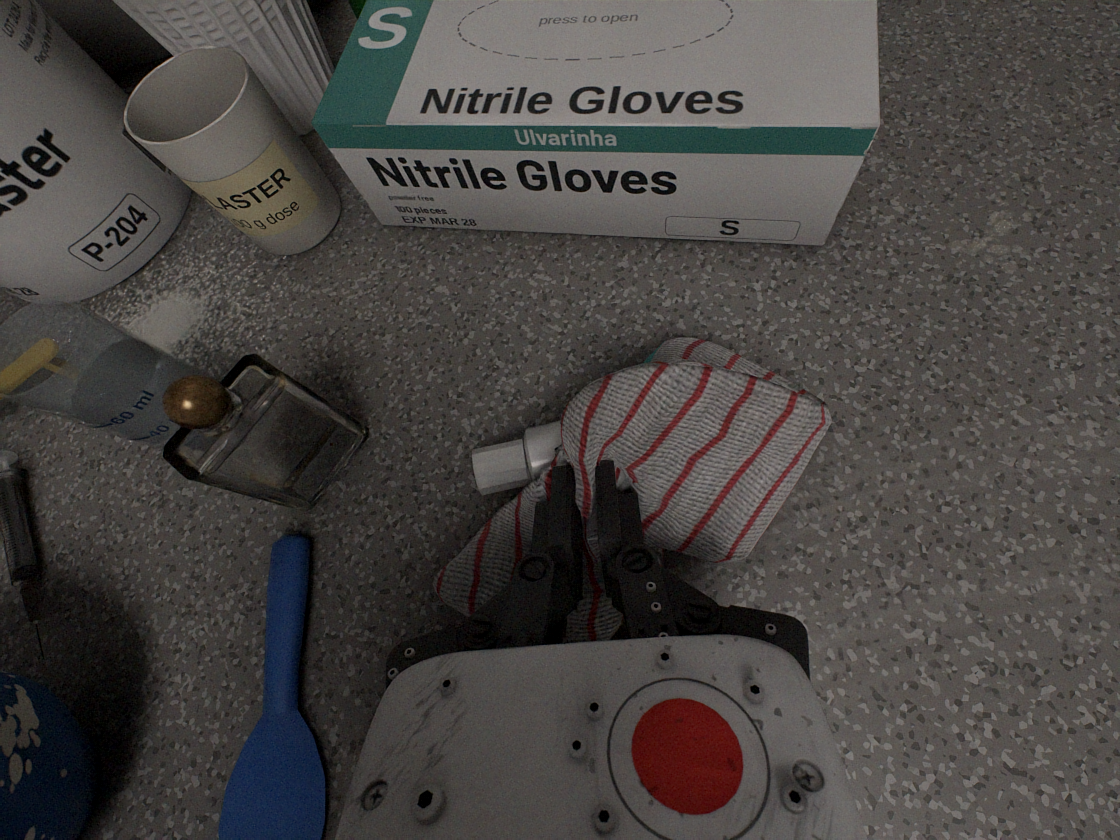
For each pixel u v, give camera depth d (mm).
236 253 309
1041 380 215
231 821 198
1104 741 171
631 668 114
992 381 217
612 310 257
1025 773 171
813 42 207
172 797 208
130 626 236
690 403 170
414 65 239
